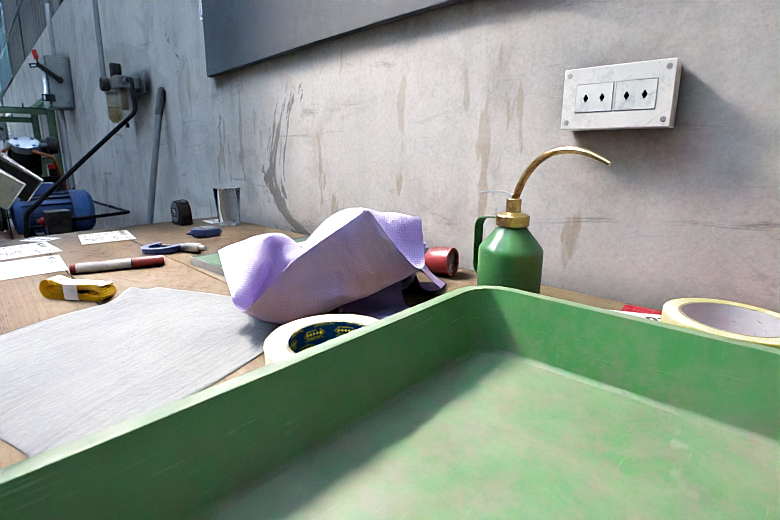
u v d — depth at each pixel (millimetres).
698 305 370
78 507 162
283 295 414
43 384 319
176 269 664
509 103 595
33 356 365
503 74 593
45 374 334
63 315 463
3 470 151
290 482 223
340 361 264
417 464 238
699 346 274
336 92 841
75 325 436
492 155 629
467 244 688
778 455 238
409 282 545
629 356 305
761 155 415
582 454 244
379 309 482
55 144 1895
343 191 880
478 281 510
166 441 188
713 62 428
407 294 545
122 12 1635
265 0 916
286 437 236
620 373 309
